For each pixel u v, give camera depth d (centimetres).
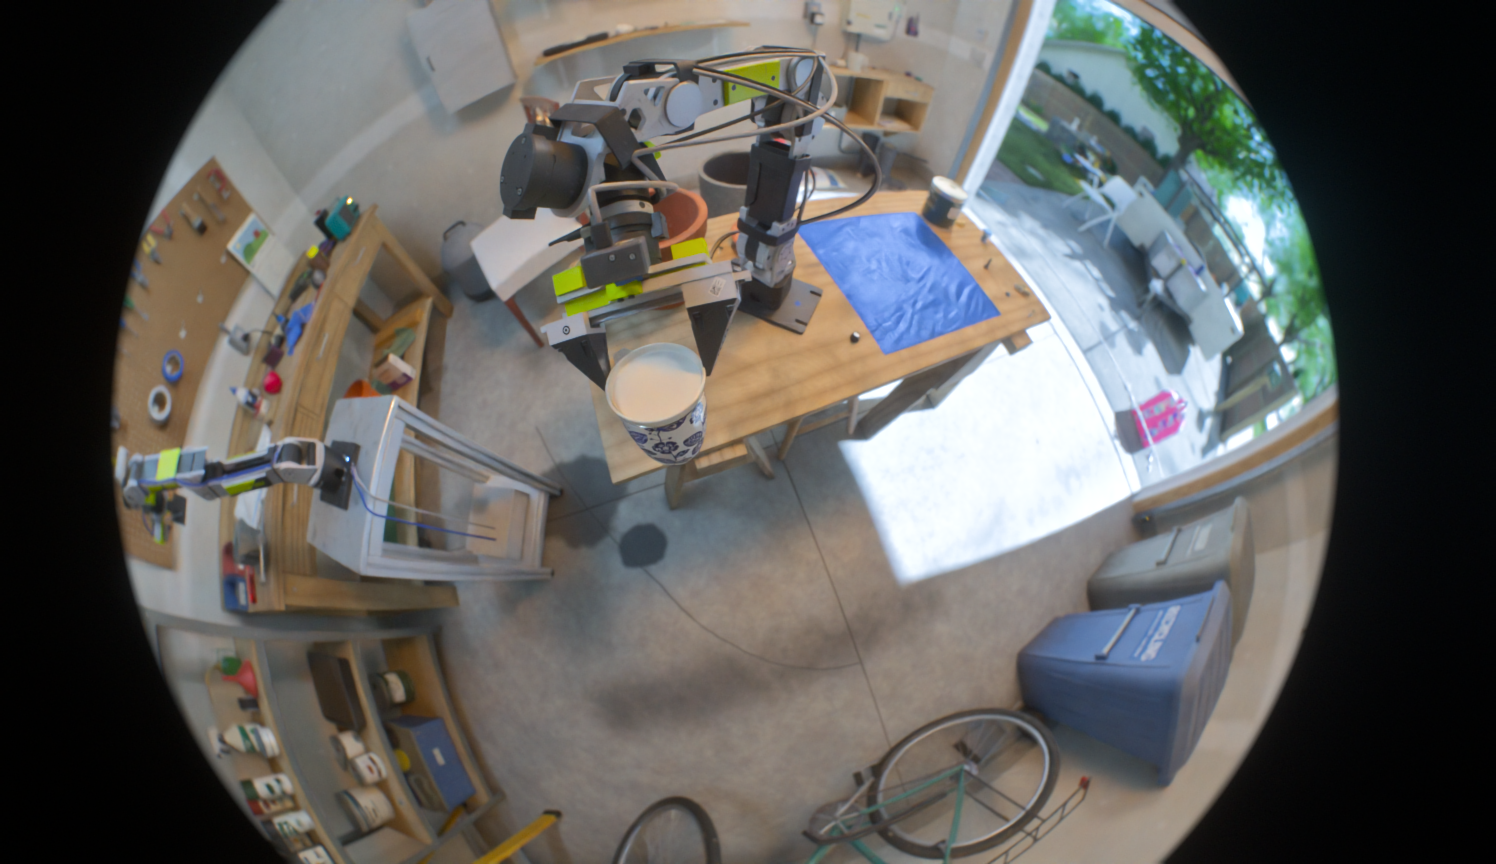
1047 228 200.1
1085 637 67.9
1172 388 138.6
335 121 46.4
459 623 107.7
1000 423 133.8
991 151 145.3
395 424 50.4
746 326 65.0
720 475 130.2
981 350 76.4
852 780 83.3
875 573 114.8
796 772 87.0
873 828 48.9
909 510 122.5
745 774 87.6
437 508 126.3
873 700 96.7
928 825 60.1
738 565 118.2
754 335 64.2
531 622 110.0
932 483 125.8
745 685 102.0
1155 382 140.9
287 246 61.4
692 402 28.4
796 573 116.4
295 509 46.1
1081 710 49.7
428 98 74.5
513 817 70.9
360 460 45.0
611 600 114.0
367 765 32.5
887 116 161.8
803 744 91.8
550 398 144.2
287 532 40.7
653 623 111.0
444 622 107.2
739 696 100.5
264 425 43.7
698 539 121.9
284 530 39.7
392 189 103.2
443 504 127.0
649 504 126.8
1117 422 130.6
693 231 50.1
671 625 110.7
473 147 113.4
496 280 112.2
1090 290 172.7
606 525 124.2
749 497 126.9
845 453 131.7
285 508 42.2
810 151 190.9
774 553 119.3
